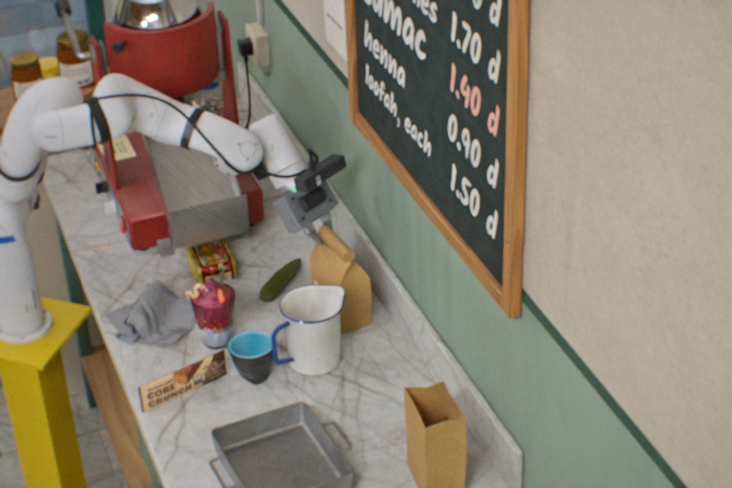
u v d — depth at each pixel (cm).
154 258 317.4
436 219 256.7
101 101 271.3
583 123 199.5
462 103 235.8
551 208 215.8
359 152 297.8
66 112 271.6
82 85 371.2
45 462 324.9
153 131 280.3
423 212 269.4
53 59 393.3
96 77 315.0
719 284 174.3
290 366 284.9
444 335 273.6
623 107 187.5
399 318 291.9
